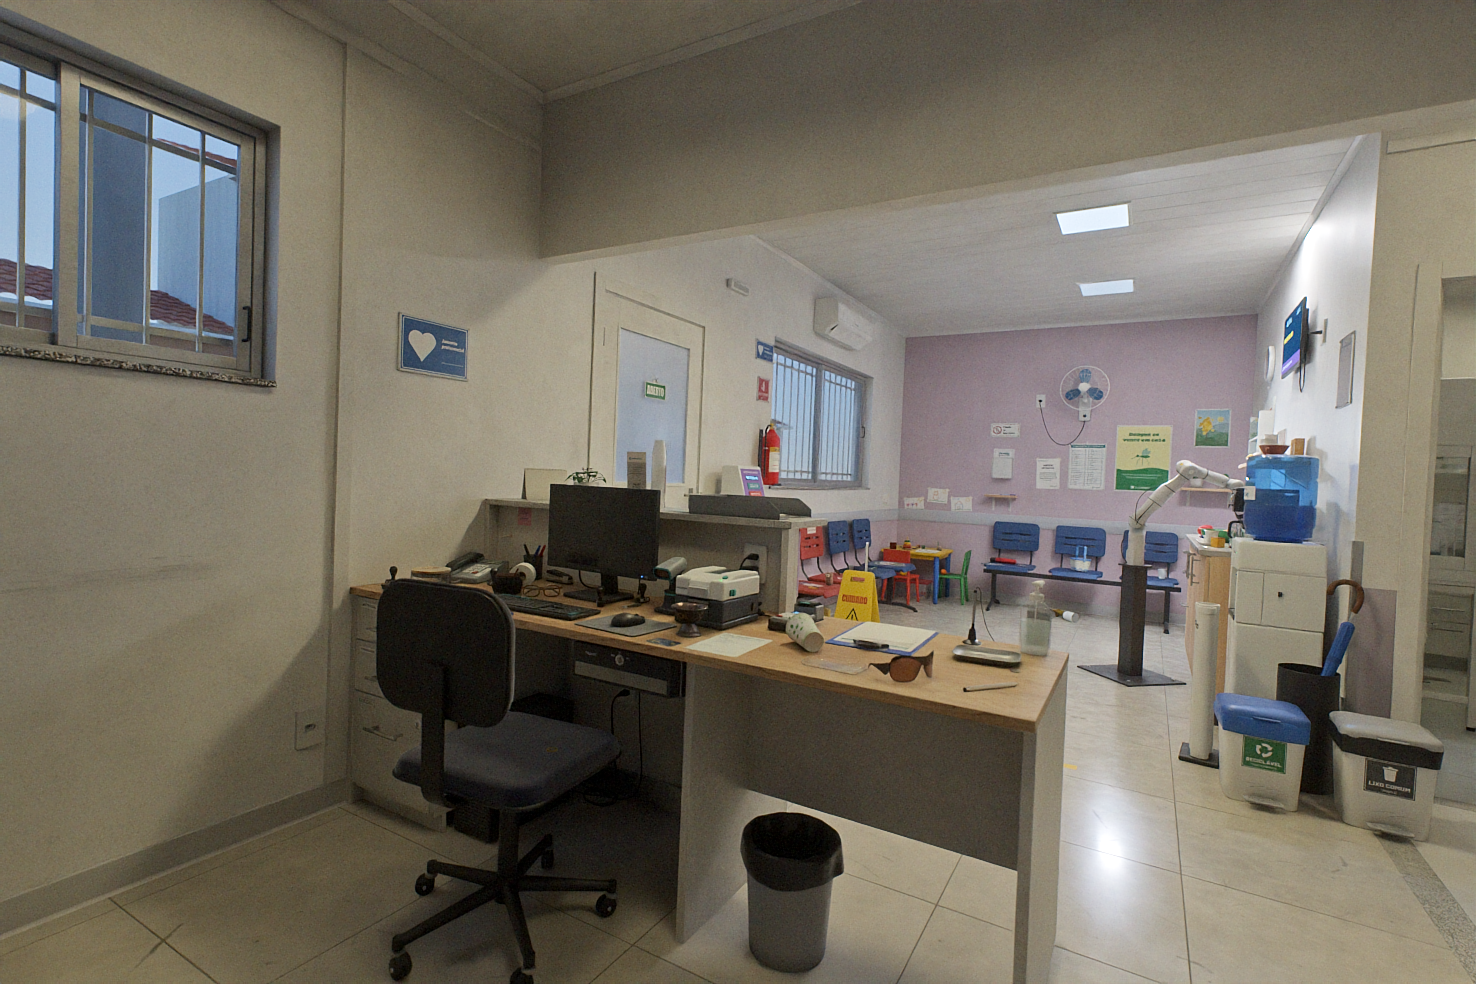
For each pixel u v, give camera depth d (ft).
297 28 7.210
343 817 7.654
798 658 5.548
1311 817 8.647
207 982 5.221
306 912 6.046
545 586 7.755
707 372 13.976
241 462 6.931
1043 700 4.726
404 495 8.449
